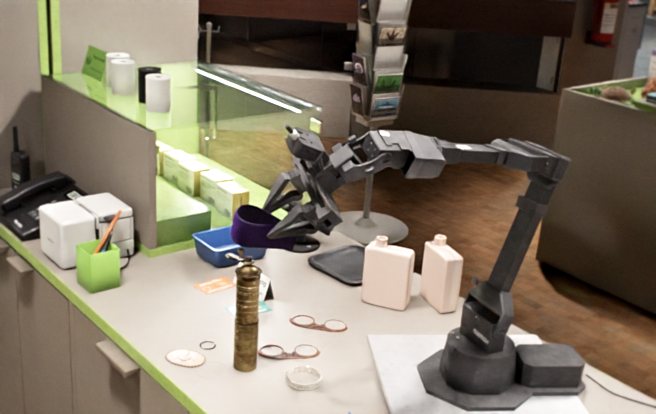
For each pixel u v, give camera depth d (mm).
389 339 1831
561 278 4528
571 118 4353
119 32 2592
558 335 3970
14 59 2440
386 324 1914
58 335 2086
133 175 2140
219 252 2095
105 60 2411
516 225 1626
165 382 1684
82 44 2537
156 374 1708
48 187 2367
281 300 1988
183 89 2739
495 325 1614
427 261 2002
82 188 2391
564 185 4453
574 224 4447
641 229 4155
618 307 4262
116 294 1967
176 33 2703
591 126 4272
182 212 2200
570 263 4507
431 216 5216
